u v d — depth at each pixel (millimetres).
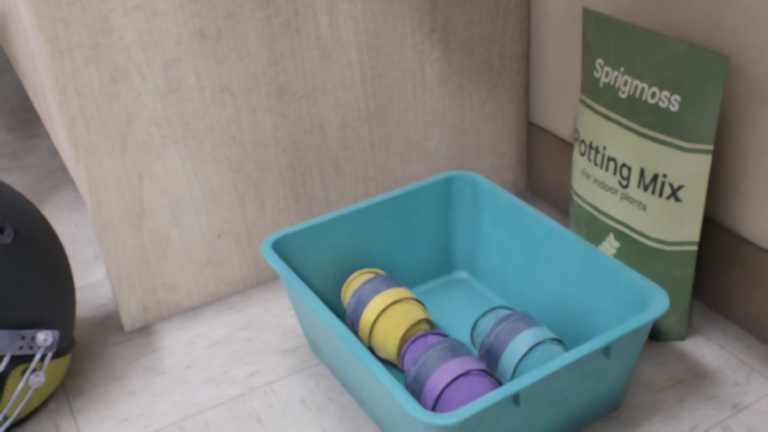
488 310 836
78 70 793
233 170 925
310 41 911
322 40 918
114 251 889
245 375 868
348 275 921
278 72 906
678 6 846
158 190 887
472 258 987
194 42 842
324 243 893
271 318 950
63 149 905
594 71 861
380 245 935
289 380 859
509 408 675
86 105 810
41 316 776
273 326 937
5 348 742
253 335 925
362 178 1025
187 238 929
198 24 837
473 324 839
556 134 1092
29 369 773
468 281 991
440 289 979
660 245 833
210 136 894
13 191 785
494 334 799
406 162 1052
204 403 834
